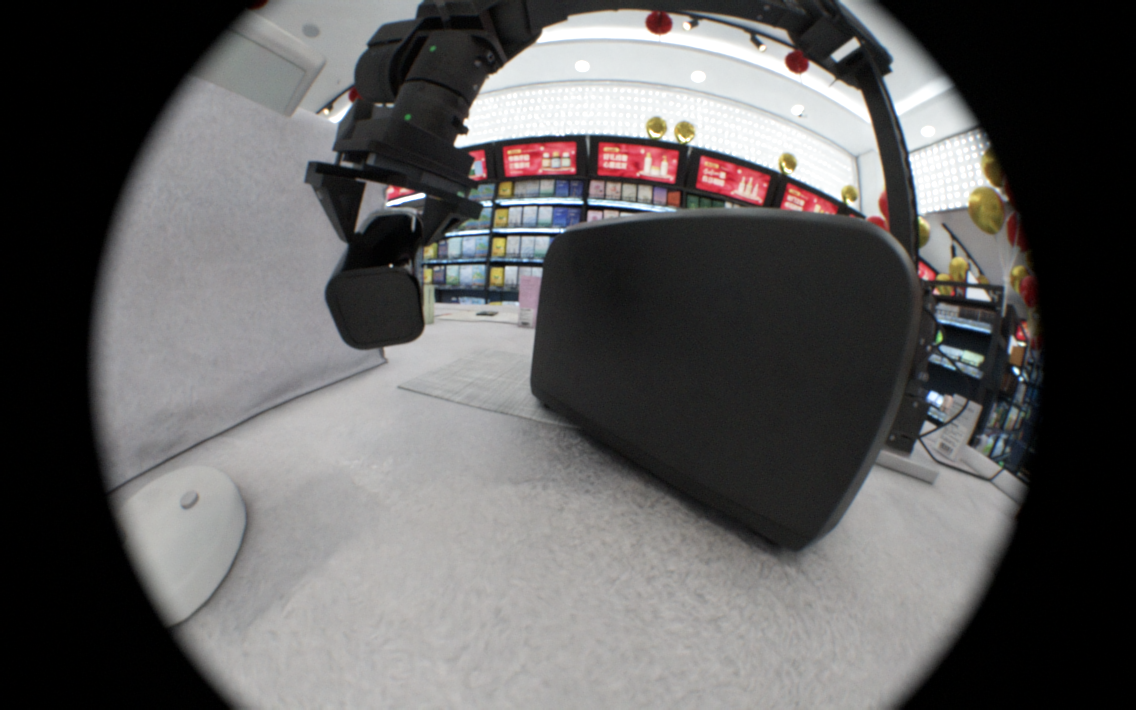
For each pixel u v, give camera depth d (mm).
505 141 1680
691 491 122
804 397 77
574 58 1392
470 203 174
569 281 186
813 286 70
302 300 175
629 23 930
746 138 1660
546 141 1651
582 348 181
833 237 59
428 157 116
